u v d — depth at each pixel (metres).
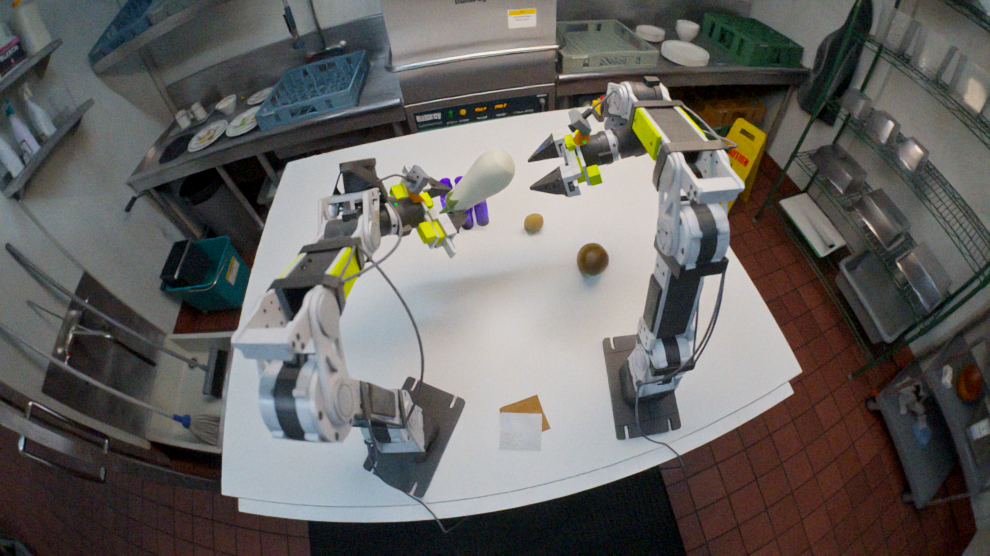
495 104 1.480
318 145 1.496
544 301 0.742
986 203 0.622
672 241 0.386
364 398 0.322
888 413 0.867
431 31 1.194
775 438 1.087
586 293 0.750
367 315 0.727
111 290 0.973
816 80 1.520
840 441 0.975
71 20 0.658
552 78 1.448
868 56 1.183
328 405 0.248
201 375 1.317
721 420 0.528
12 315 0.362
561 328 0.696
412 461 0.507
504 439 0.544
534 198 0.956
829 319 1.432
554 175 0.564
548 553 0.901
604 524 0.966
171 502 0.806
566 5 1.824
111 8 0.921
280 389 0.236
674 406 0.552
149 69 1.330
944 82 0.753
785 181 2.072
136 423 0.860
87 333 0.659
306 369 0.256
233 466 0.456
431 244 0.586
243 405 0.555
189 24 1.332
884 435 0.900
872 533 0.581
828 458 0.941
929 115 0.895
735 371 0.589
